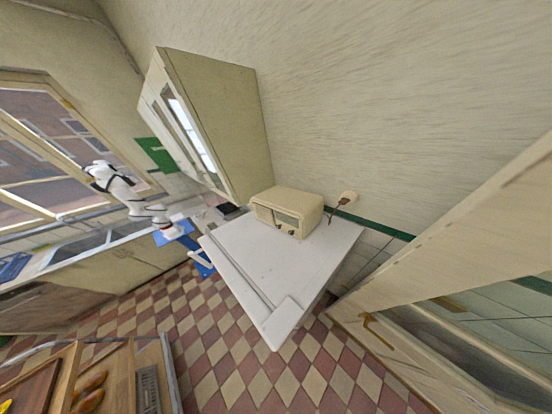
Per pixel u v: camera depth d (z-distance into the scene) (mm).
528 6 168
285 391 945
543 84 188
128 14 774
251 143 582
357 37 272
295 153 570
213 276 1728
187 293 1563
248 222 626
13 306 977
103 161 1111
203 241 539
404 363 687
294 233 506
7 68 875
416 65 246
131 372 773
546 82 186
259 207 542
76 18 903
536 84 191
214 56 543
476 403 430
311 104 408
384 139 342
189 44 596
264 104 523
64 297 1184
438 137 281
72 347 686
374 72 285
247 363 1069
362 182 450
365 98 319
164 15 590
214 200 1894
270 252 468
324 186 574
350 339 1153
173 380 916
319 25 297
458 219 181
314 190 630
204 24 486
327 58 321
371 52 272
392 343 602
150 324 1326
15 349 1223
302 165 585
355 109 344
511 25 180
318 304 1391
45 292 1090
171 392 870
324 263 420
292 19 320
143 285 1678
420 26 221
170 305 1464
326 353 1091
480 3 184
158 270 1662
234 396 940
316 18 294
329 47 307
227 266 433
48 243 1260
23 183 1127
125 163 1461
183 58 339
